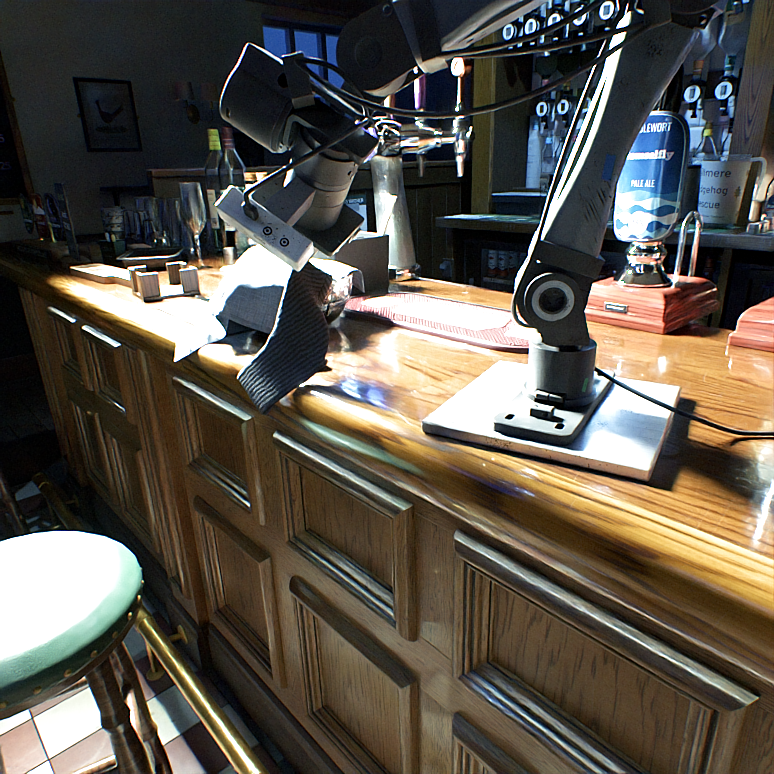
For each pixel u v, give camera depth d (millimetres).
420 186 3248
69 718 1478
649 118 846
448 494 546
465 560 685
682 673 513
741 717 484
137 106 4033
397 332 922
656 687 570
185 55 4159
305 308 715
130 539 1961
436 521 739
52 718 1480
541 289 530
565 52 2704
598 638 567
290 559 1093
